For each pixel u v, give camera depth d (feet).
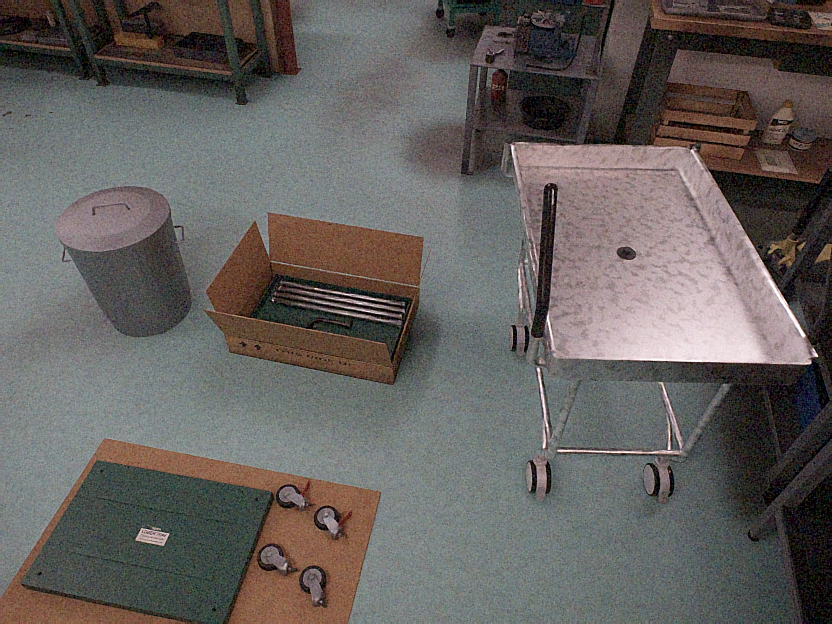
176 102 12.429
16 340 7.847
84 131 11.563
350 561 5.902
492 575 5.841
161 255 7.270
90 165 10.744
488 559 5.949
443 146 11.375
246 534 5.942
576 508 6.337
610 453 5.780
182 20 13.079
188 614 5.420
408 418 7.093
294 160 10.958
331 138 11.518
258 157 11.011
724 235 5.735
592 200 6.308
